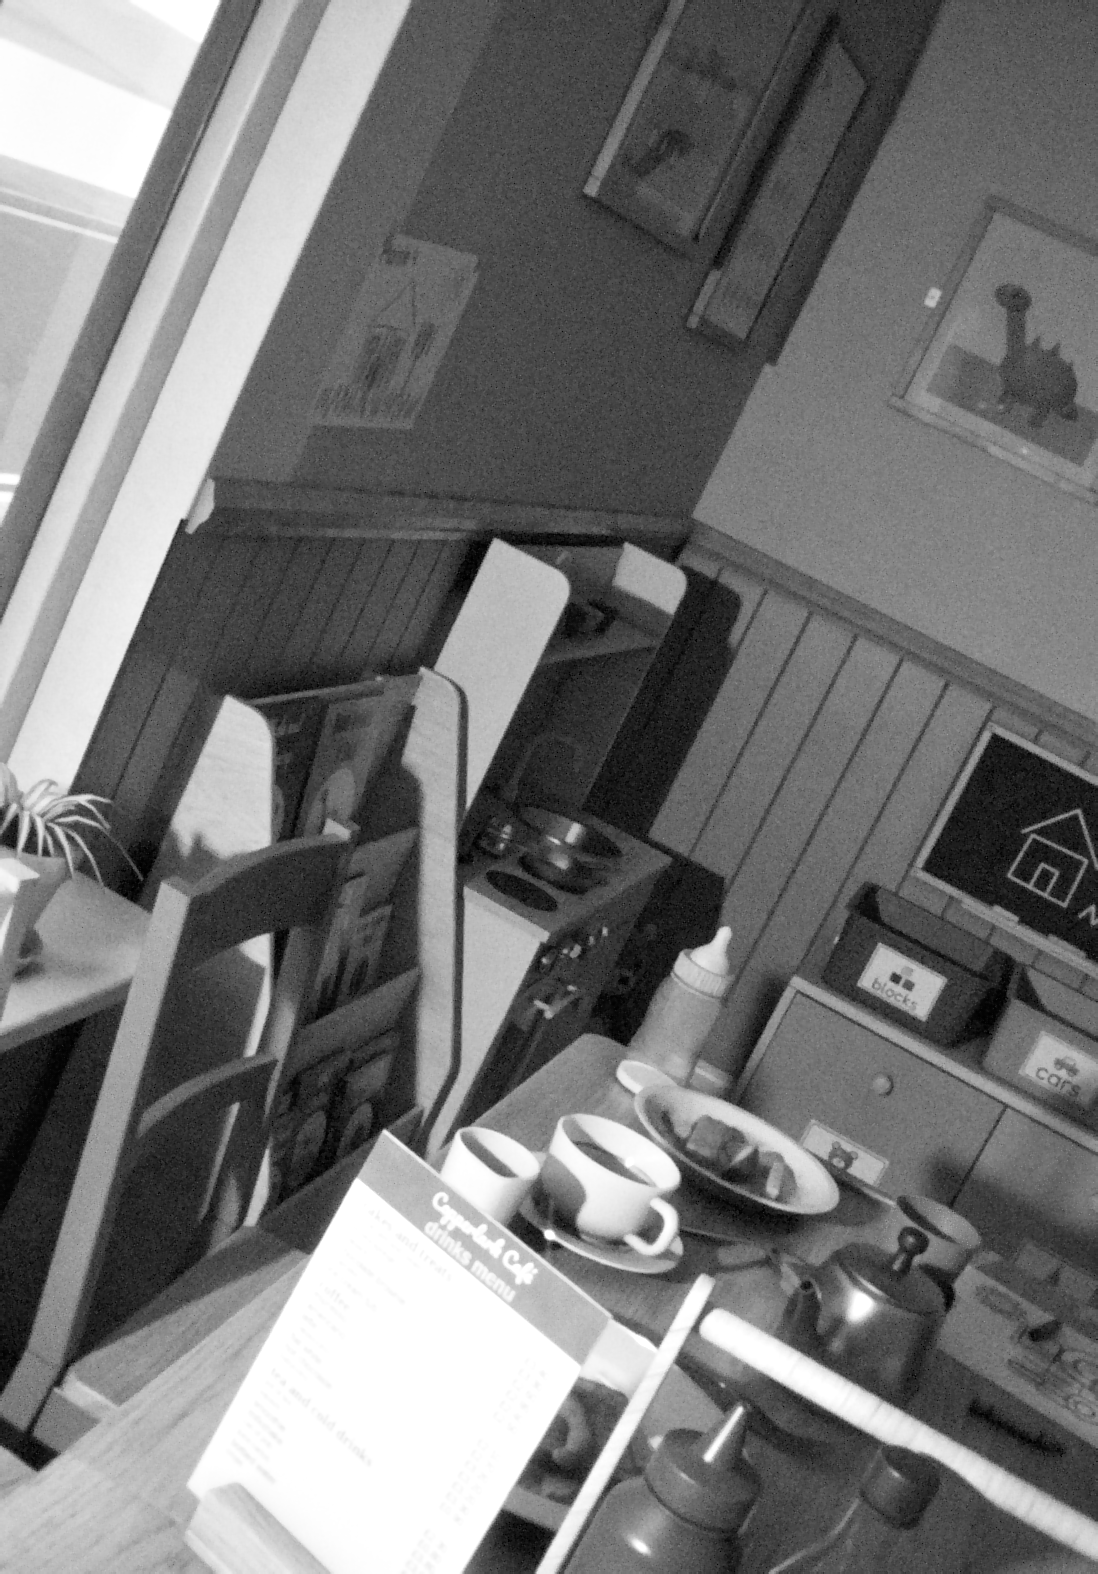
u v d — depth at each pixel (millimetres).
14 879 1409
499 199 2281
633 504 3503
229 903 1663
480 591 2810
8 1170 2378
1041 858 3819
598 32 2296
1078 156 3684
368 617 2575
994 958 3808
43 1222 2345
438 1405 954
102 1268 2330
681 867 4035
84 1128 2316
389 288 2128
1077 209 3695
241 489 2021
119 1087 1555
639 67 2464
